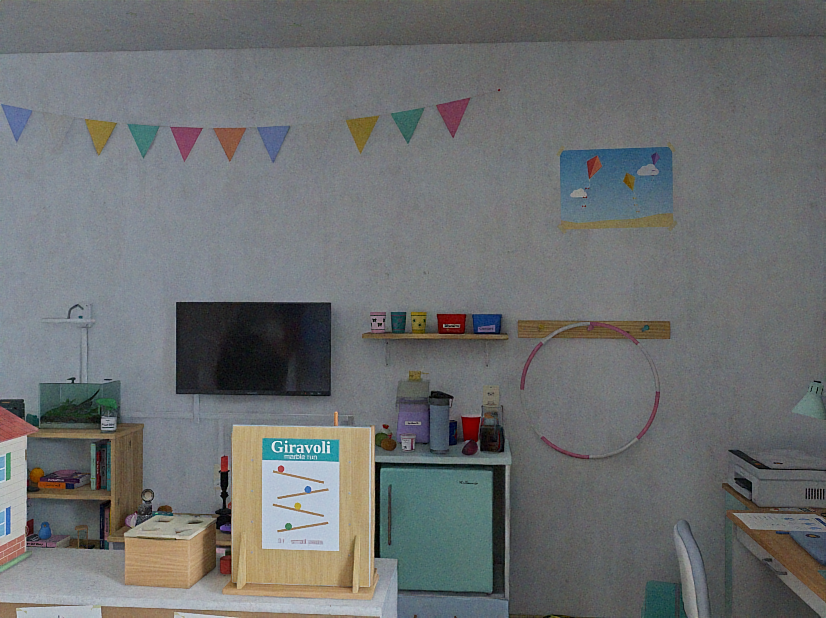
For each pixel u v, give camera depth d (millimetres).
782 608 2968
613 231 3683
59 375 3908
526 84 3713
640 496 3679
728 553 3566
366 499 1957
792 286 3618
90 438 3864
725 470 3646
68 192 3900
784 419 3624
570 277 3700
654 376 3622
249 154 3824
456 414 3747
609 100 3682
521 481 3724
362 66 3776
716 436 3649
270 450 1976
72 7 3298
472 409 3741
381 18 3410
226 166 3834
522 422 3722
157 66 3860
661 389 3668
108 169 3883
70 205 3900
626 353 3681
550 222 3707
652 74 3665
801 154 3612
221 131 3820
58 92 3902
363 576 1958
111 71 3879
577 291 3698
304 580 1971
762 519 2861
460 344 3744
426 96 3752
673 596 3137
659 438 3670
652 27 3506
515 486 3726
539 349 3714
